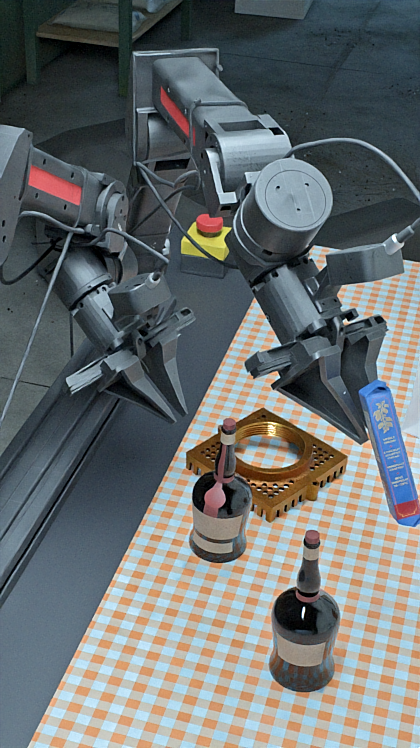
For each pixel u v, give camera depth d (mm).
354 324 933
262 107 4559
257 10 5678
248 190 900
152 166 1163
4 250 896
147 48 5156
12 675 1013
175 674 1020
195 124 978
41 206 978
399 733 975
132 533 1180
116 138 2993
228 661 1036
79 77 4779
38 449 1230
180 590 1111
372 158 4148
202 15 5647
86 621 1072
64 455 1223
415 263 1725
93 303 1107
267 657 1042
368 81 4886
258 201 827
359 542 1181
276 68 4986
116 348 1117
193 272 1666
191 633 1063
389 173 4035
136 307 1042
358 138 4312
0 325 3043
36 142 4149
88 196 1059
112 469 1270
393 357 1493
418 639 1068
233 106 987
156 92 1094
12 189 885
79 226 1081
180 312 1172
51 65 4898
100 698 994
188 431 1335
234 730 970
